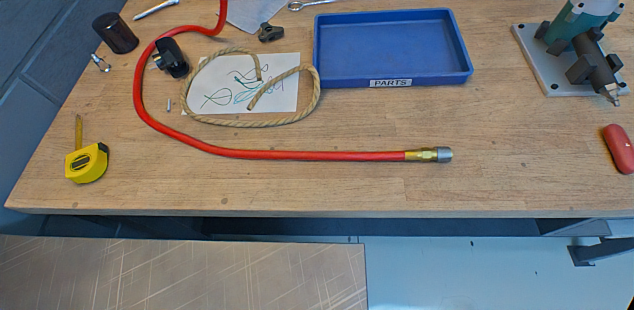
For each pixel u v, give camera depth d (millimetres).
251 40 669
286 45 648
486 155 465
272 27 648
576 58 541
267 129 531
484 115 505
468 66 525
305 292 384
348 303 373
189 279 405
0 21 495
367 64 589
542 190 427
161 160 515
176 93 600
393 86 558
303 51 633
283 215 473
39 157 543
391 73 570
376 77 529
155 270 415
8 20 510
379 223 1098
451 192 438
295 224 1125
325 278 391
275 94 574
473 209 422
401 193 444
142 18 757
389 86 559
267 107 558
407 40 616
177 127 552
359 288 381
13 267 434
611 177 427
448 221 1078
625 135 438
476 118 504
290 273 398
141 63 641
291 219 1136
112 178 504
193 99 586
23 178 521
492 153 466
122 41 658
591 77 480
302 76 593
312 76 545
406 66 576
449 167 460
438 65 571
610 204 407
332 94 561
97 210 487
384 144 493
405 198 440
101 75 651
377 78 531
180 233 917
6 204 495
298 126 528
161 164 511
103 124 573
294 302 379
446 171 457
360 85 555
